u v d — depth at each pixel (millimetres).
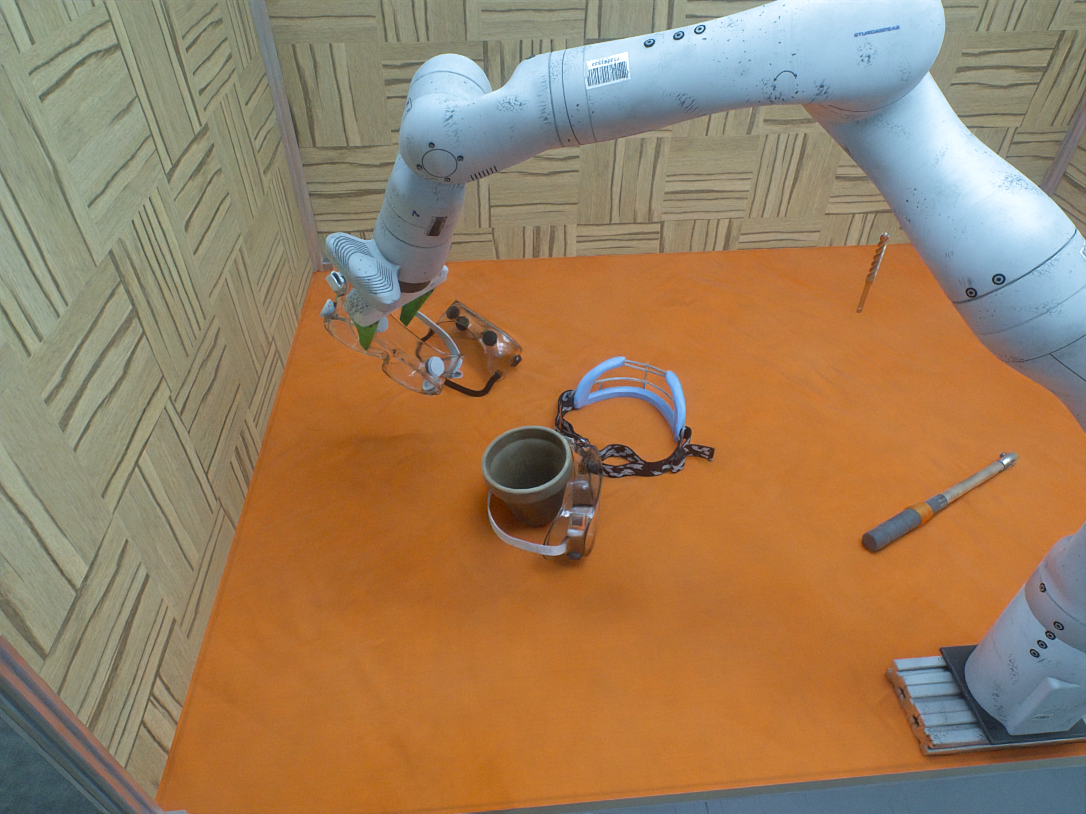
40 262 555
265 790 693
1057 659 632
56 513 558
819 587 870
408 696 764
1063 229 498
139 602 677
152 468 716
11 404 513
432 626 827
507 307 1325
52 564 550
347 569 886
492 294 1358
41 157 564
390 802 685
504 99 533
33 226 549
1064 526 943
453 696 765
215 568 859
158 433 733
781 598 858
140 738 666
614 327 1279
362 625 828
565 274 1414
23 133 543
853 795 1220
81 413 599
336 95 1222
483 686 773
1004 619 685
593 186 1371
